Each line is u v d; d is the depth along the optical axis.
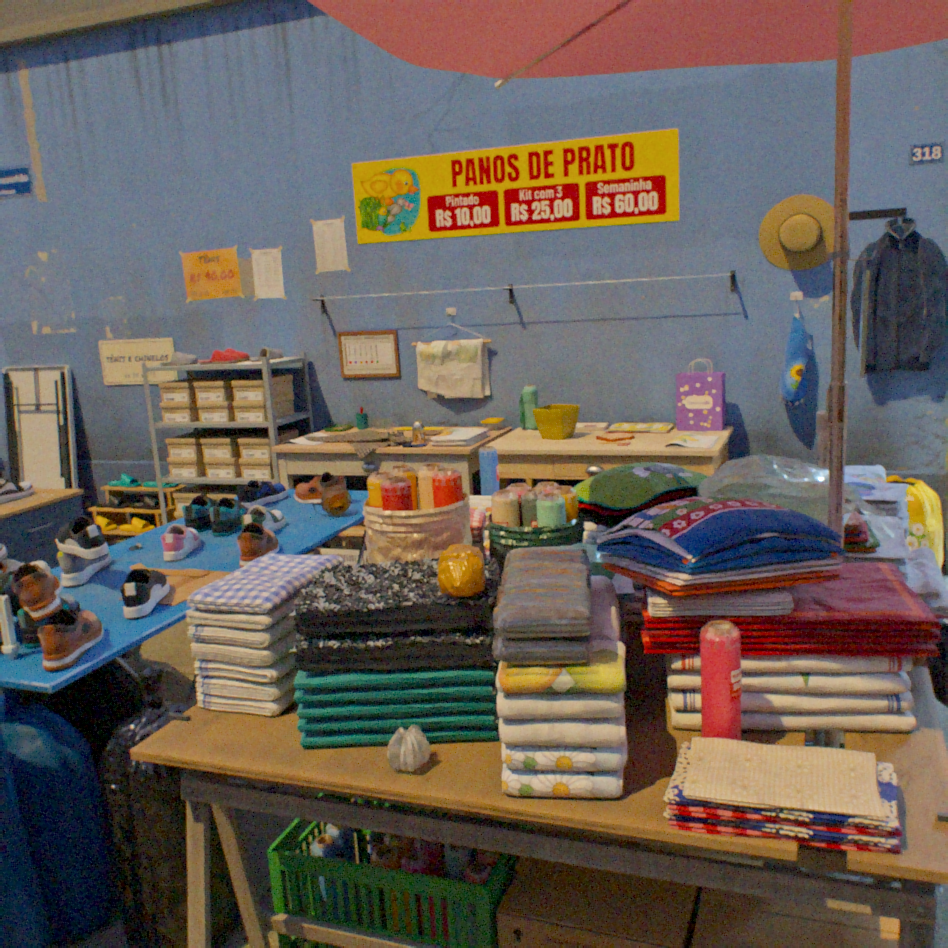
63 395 6.520
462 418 5.586
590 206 5.056
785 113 4.630
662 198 4.917
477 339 5.447
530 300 5.287
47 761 2.271
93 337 6.425
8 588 2.388
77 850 2.313
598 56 2.532
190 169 5.879
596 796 1.571
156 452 5.842
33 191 6.340
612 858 1.624
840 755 1.545
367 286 5.622
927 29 2.277
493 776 1.677
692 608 1.740
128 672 2.499
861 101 4.503
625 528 1.931
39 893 2.140
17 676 2.218
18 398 6.722
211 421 5.694
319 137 5.527
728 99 4.707
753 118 4.685
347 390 5.819
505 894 2.084
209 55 5.666
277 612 1.944
